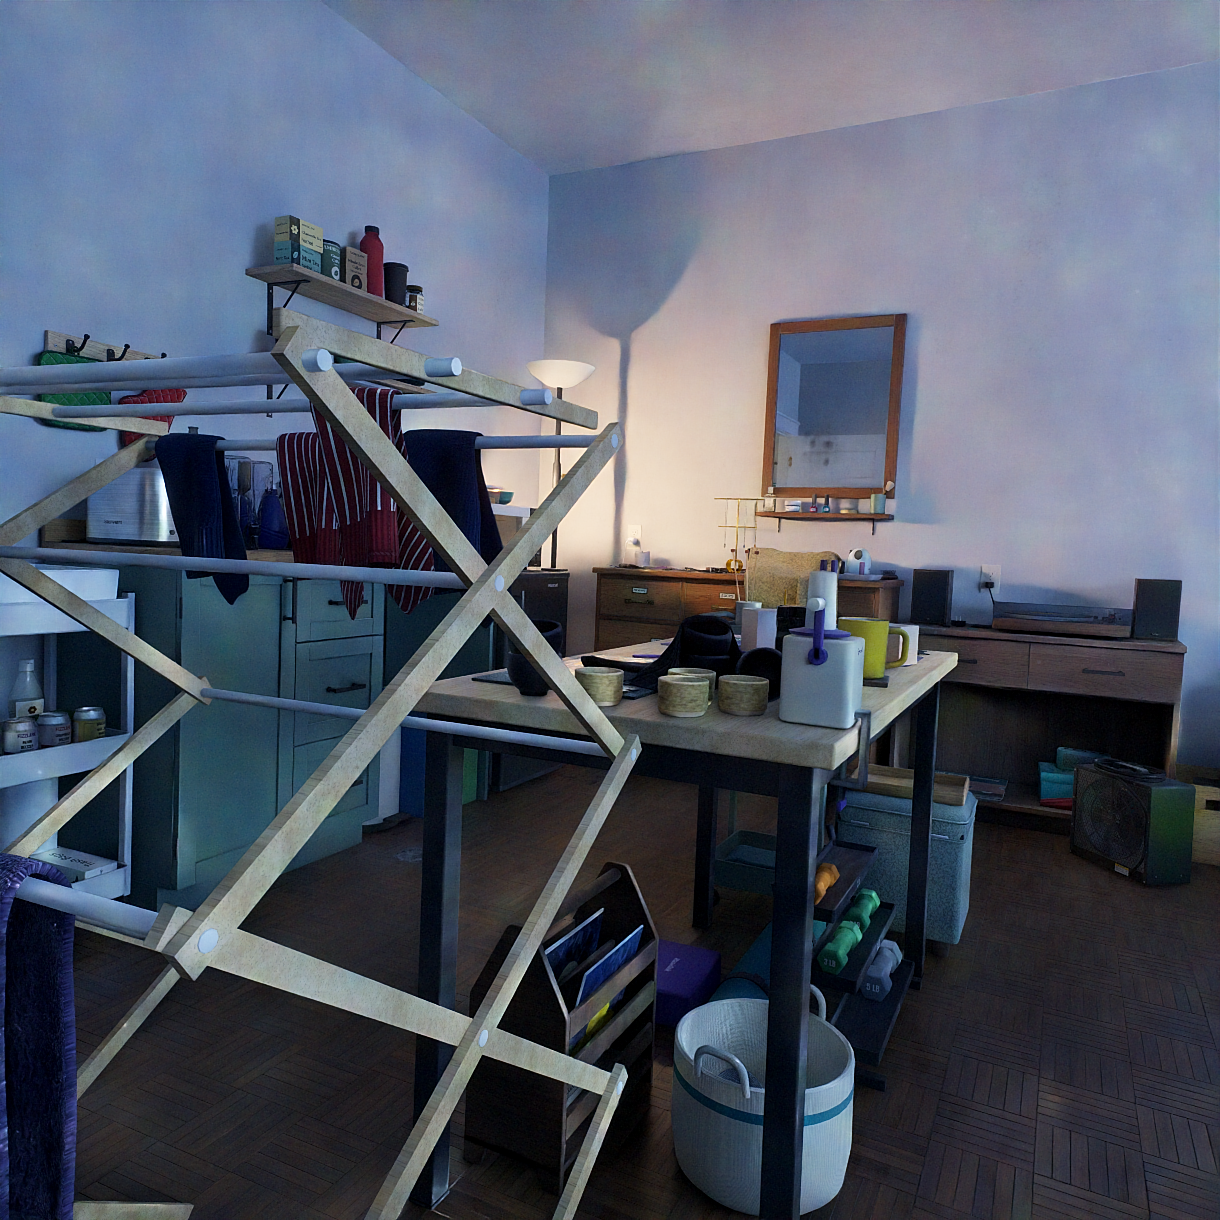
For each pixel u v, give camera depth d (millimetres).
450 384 698
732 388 4137
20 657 2391
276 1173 1413
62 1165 587
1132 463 3477
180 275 2730
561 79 3581
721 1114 1353
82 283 2474
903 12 3079
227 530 1132
